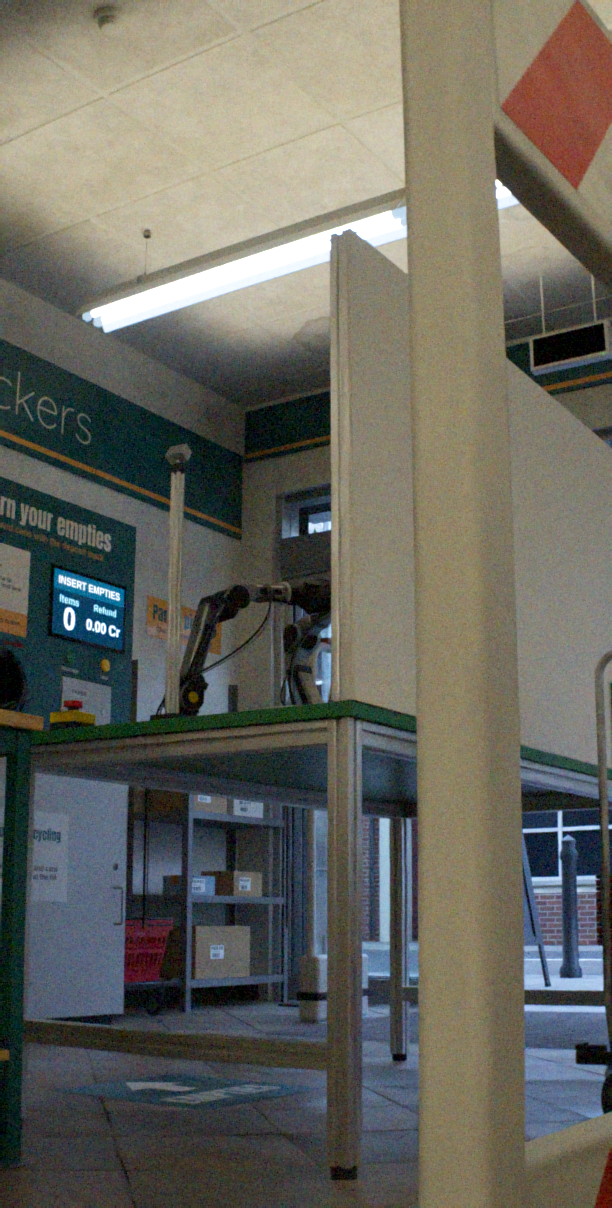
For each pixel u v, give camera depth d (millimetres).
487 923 478
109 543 4746
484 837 484
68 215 5100
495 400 536
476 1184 457
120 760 2450
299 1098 2964
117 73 4185
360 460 2278
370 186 4891
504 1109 471
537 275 5544
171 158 4704
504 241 5289
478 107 564
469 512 511
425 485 523
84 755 2499
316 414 6823
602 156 710
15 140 4565
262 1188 1959
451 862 487
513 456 2872
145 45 4038
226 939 5926
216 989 6331
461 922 479
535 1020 5023
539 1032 4509
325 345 6322
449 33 559
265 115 4434
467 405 520
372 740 2234
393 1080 3289
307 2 3837
